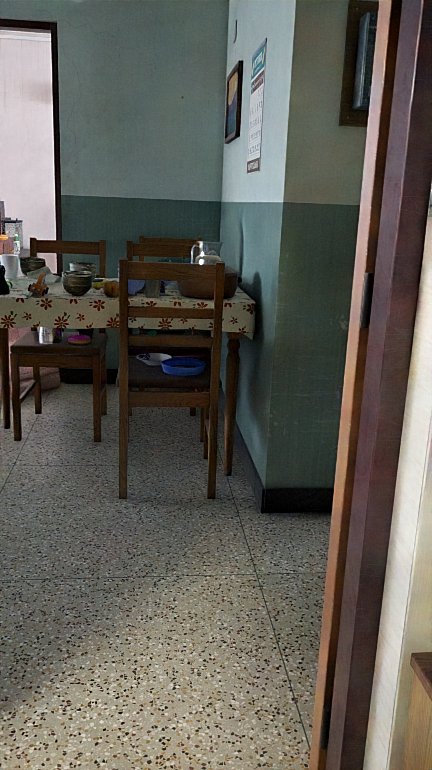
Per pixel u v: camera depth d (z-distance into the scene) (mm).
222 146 3952
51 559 2165
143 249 3423
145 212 4004
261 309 2646
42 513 2477
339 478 1075
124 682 1628
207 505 2597
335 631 1135
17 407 3157
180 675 1659
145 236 4041
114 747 1434
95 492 2672
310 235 2301
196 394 2587
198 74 3835
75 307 2571
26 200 6927
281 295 2345
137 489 2715
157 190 3978
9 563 2132
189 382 2603
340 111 2192
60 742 1442
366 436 973
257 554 2248
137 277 2407
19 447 3117
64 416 3585
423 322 875
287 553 2262
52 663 1684
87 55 3747
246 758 1420
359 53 2115
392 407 929
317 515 2551
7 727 1477
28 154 6813
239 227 3268
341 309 2382
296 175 2243
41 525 2386
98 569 2118
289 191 2254
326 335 2402
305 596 2017
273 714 1545
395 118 874
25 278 2959
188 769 1387
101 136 3866
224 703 1573
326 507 2571
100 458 3024
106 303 2581
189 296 2715
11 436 3256
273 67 2451
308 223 2289
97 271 4065
